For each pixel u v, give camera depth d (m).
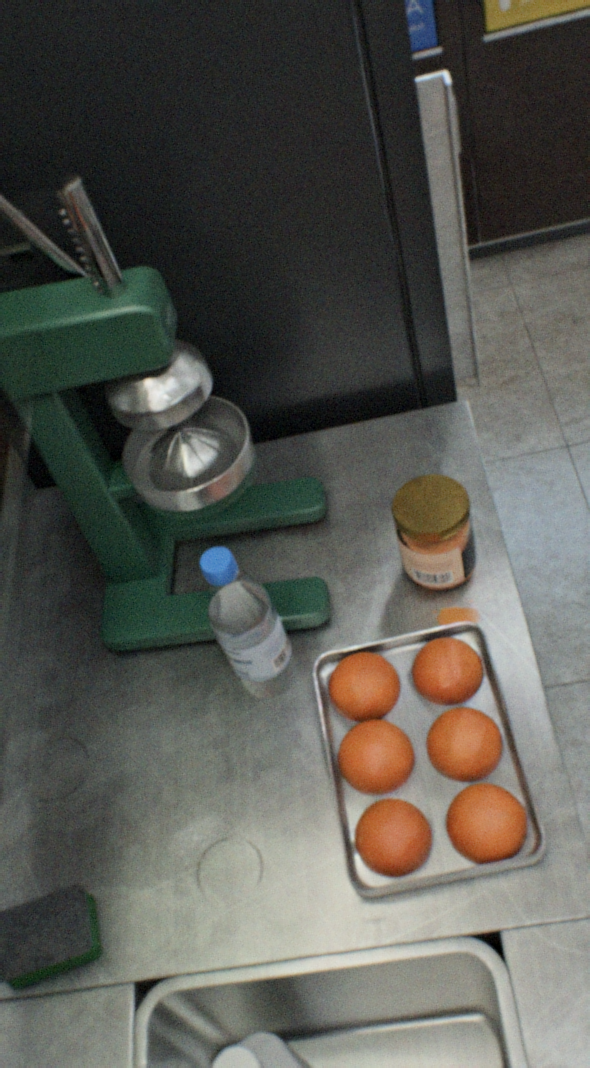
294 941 0.893
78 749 1.065
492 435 2.387
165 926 0.928
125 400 0.903
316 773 0.987
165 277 1.111
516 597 1.058
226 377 1.233
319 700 1.011
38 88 0.936
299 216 1.063
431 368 1.248
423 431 1.231
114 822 1.003
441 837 0.917
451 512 1.008
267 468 1.252
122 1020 0.885
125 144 0.985
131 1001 0.894
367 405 1.287
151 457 1.018
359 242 1.094
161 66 0.928
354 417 1.302
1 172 0.999
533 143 2.462
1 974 0.899
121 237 1.067
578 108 2.399
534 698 0.984
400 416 1.255
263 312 1.159
